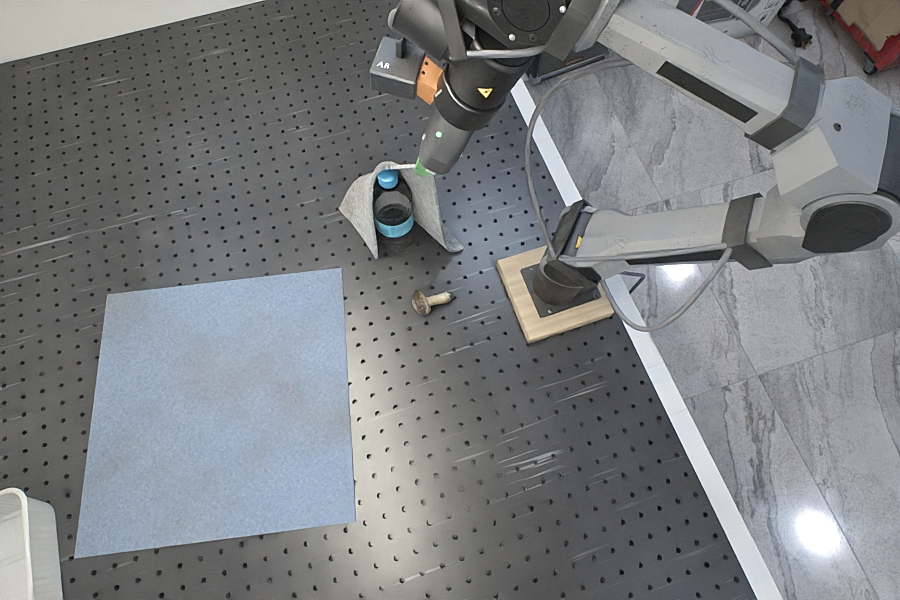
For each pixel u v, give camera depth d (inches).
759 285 60.50
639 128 69.07
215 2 37.37
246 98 35.00
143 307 29.37
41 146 33.75
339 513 25.23
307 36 37.02
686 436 26.56
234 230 31.26
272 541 24.90
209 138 33.81
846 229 14.33
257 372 27.89
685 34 13.06
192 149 33.50
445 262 30.28
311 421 26.88
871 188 12.92
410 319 29.00
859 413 54.91
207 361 28.15
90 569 24.56
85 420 27.16
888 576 49.25
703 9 66.47
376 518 25.22
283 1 38.34
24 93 35.41
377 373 27.89
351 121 34.17
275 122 34.22
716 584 24.15
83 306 29.55
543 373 27.76
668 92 71.25
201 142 33.70
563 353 28.15
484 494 25.56
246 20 37.67
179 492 25.68
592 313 28.23
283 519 25.16
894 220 13.46
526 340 28.46
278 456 26.26
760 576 24.17
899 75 71.77
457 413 27.04
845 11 69.94
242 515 25.25
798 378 56.39
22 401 27.58
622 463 26.00
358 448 26.45
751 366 56.96
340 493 25.56
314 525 25.04
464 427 26.77
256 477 25.90
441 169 19.48
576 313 28.24
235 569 24.48
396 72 17.46
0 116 34.70
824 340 57.93
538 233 30.90
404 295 29.54
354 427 26.85
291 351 28.29
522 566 24.36
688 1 64.23
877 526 50.86
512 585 24.07
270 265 30.36
